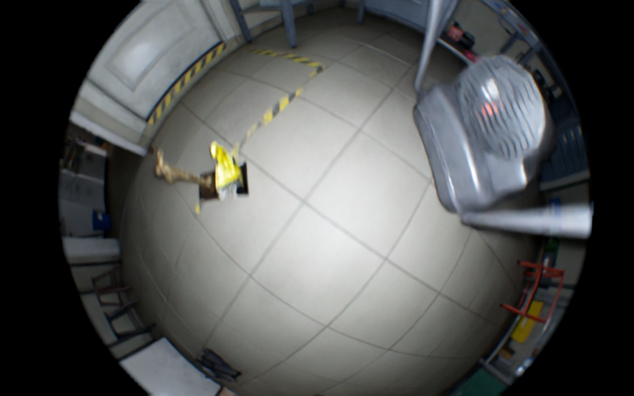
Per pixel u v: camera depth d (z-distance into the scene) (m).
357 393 0.313
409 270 0.444
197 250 0.453
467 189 0.257
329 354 0.387
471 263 0.435
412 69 0.597
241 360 0.361
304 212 0.479
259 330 0.405
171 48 0.271
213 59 0.581
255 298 0.430
